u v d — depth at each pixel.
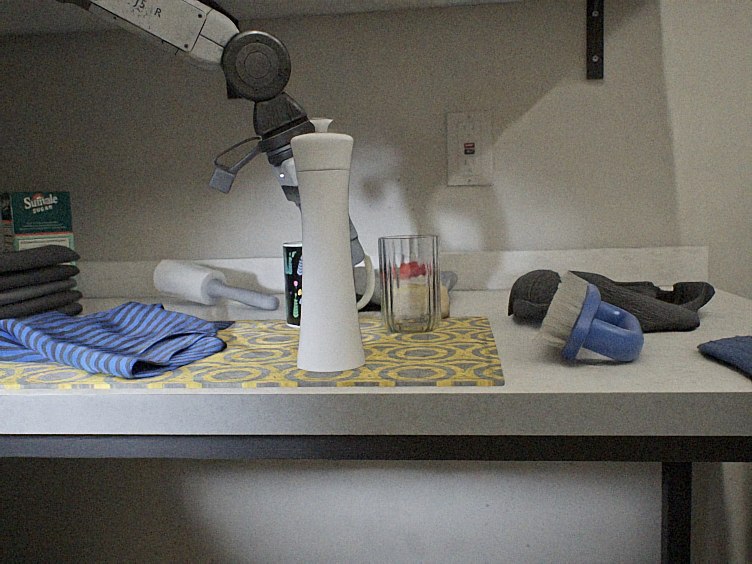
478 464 1.165
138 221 1.182
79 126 1.174
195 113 1.150
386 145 1.121
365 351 0.663
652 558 1.151
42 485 1.260
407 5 1.068
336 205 0.582
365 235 1.142
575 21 1.068
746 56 1.047
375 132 1.121
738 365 0.549
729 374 0.548
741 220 1.075
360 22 1.103
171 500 1.235
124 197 1.180
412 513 1.188
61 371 0.624
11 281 0.840
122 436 0.599
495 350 0.647
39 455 0.610
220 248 1.172
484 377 0.550
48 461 1.253
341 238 0.587
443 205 1.122
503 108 1.094
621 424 0.511
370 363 0.612
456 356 0.628
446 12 1.087
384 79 1.109
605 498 1.148
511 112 1.094
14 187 1.199
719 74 1.054
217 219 1.166
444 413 0.525
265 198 1.153
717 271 1.087
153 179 1.170
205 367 0.619
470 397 0.521
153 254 1.186
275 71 0.737
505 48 1.084
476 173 1.104
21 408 0.563
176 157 1.162
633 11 1.057
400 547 1.198
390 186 1.128
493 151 1.104
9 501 1.271
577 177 1.094
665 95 1.066
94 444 0.603
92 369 0.601
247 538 1.227
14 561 1.284
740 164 1.065
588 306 0.578
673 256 1.073
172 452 0.596
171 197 1.171
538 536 1.168
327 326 0.586
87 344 0.672
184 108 1.151
